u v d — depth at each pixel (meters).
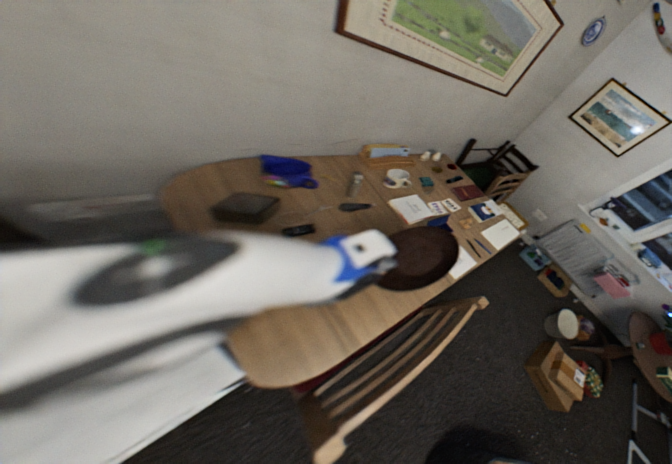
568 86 1.456
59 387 0.131
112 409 0.349
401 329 0.766
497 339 1.261
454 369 1.043
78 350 0.135
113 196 0.579
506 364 1.191
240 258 0.169
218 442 0.613
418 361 0.476
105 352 0.140
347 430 0.346
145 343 0.149
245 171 0.626
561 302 1.765
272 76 0.535
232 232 0.517
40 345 0.128
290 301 0.227
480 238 0.964
